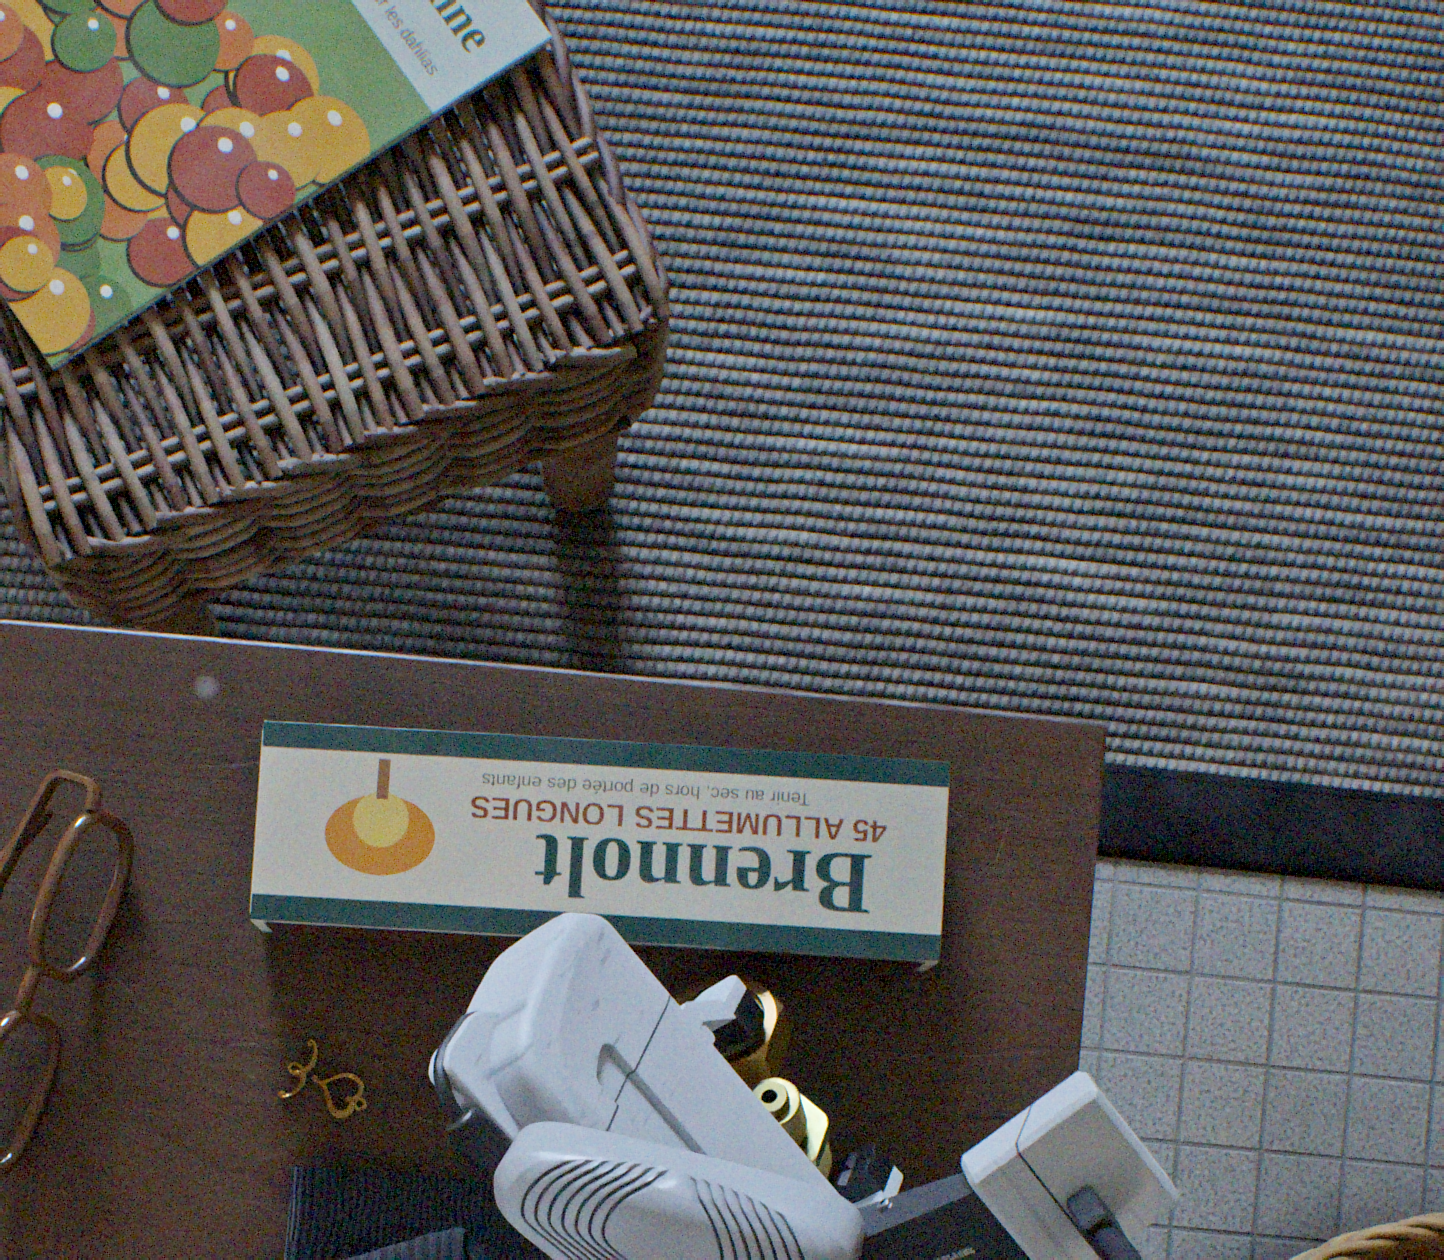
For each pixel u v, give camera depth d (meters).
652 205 1.334
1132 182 1.334
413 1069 0.718
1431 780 1.319
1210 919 1.322
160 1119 0.718
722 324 1.331
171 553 1.062
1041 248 1.332
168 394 1.028
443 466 1.089
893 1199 0.548
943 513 1.326
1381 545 1.325
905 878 0.690
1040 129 1.335
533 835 0.691
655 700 0.723
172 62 1.027
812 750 0.722
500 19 1.027
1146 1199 0.515
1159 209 1.333
